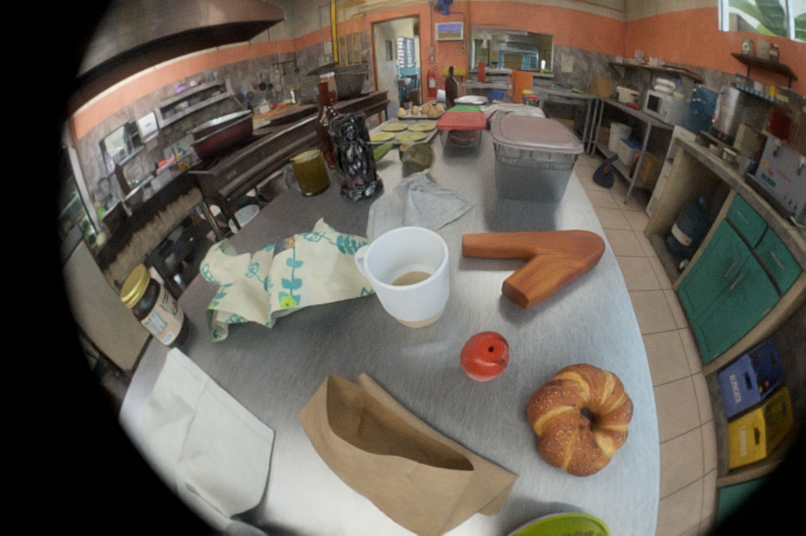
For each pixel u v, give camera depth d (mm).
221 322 167
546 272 267
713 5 686
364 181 440
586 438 105
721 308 647
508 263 321
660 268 1330
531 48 6887
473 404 166
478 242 316
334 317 237
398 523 53
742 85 654
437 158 630
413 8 2885
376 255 227
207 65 1613
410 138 745
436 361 205
